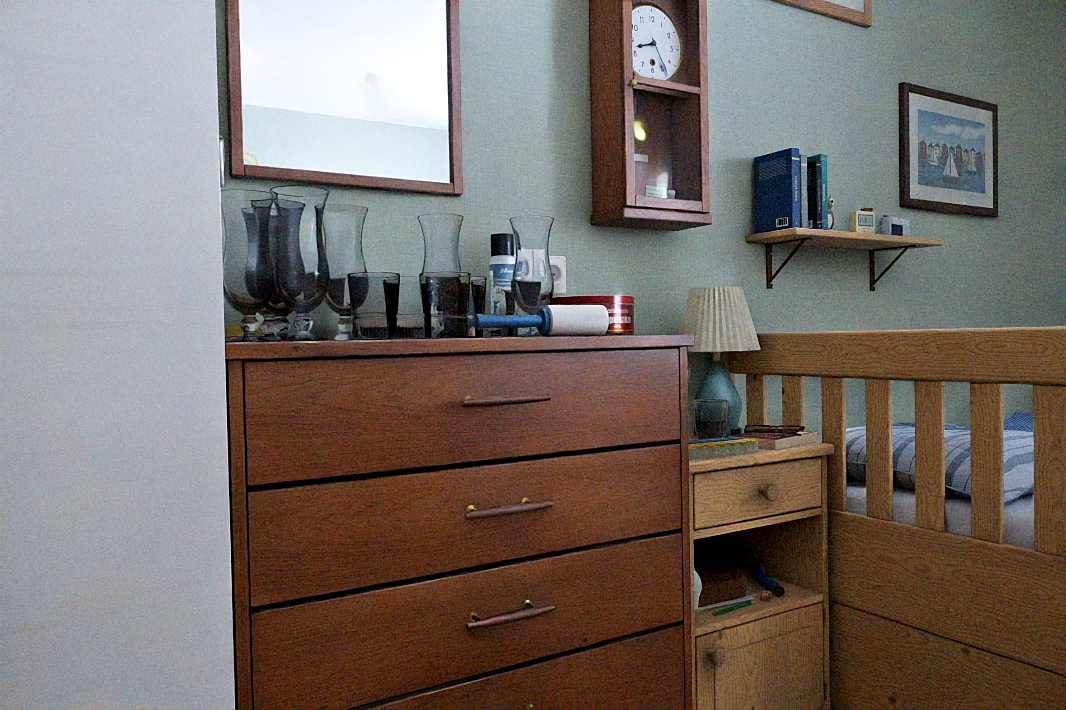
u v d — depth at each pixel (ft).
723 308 5.931
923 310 8.320
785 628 5.400
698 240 6.685
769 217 6.815
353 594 3.671
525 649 4.144
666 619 4.639
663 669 4.631
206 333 2.843
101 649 2.680
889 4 7.982
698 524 4.982
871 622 5.459
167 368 2.778
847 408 7.701
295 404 3.519
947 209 8.413
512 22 5.740
